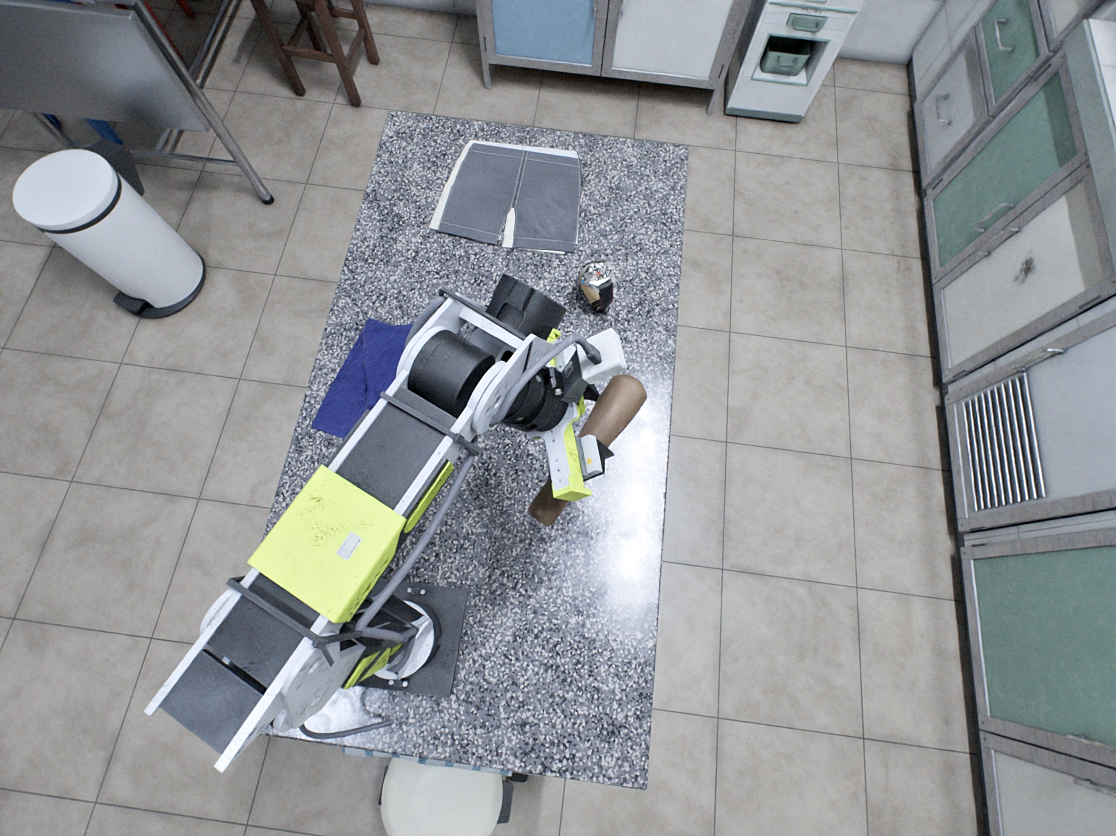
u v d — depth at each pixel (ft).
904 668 4.998
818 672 4.972
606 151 3.412
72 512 5.286
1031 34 5.108
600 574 2.602
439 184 3.305
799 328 6.088
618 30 6.137
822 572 5.254
